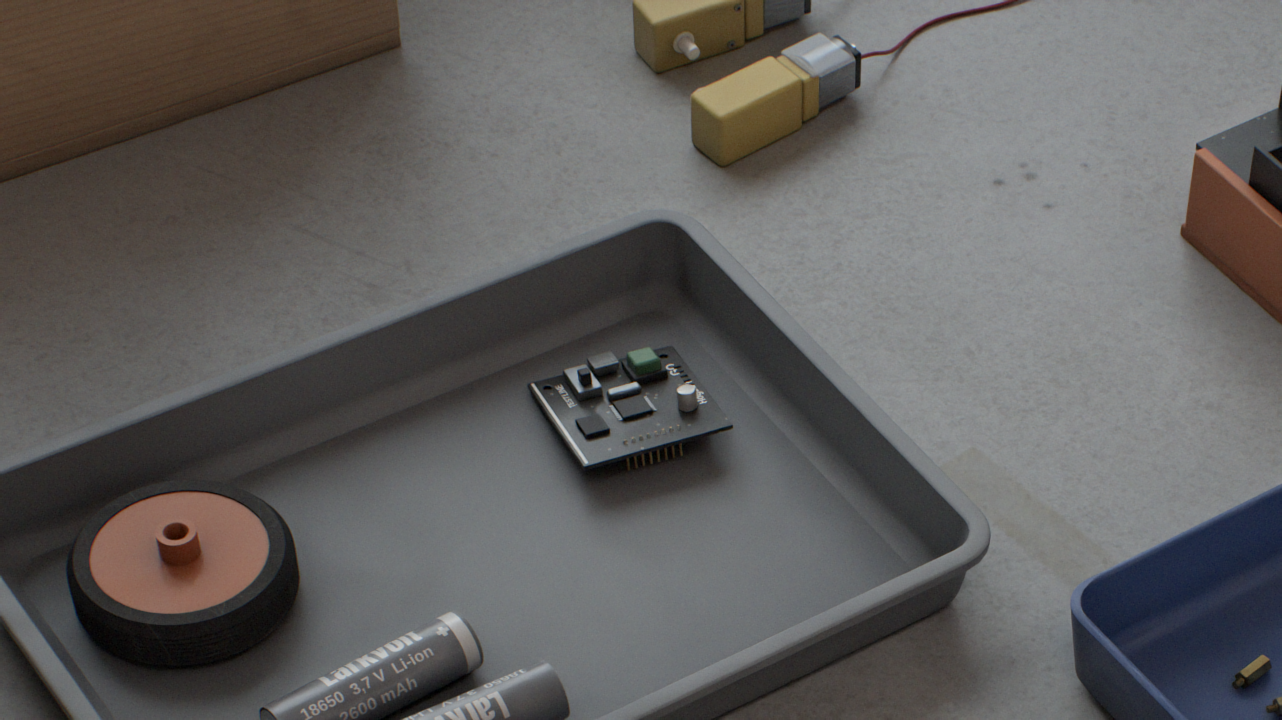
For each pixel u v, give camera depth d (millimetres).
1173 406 995
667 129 1079
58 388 977
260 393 947
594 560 934
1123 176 1073
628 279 1008
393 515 943
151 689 891
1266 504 922
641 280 1011
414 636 883
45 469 917
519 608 919
